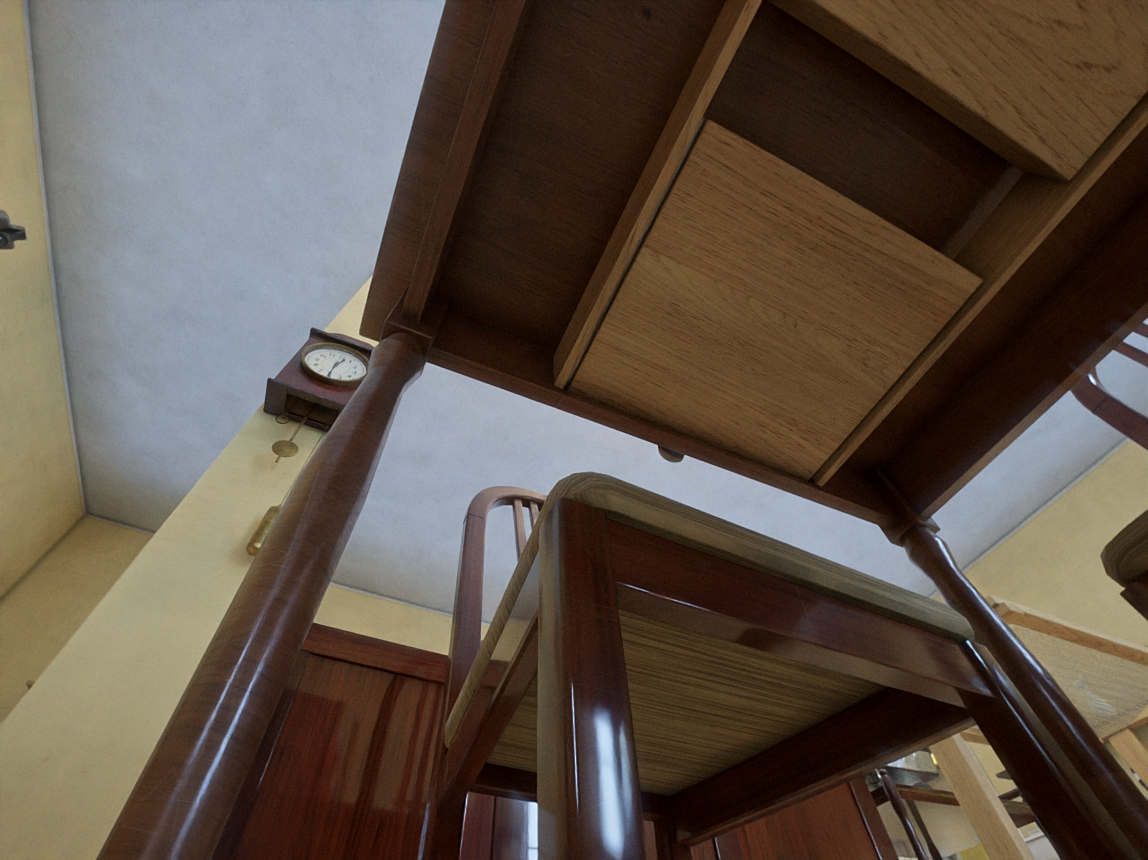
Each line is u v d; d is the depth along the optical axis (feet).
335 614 12.026
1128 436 2.445
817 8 1.147
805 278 1.506
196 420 9.842
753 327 1.597
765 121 1.478
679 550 1.139
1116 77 1.197
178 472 10.595
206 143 7.089
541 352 1.853
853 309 1.562
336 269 8.202
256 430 4.554
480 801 2.992
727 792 1.831
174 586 3.218
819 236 1.435
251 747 0.608
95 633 2.821
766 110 1.461
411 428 10.005
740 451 1.876
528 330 1.863
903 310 1.563
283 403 4.716
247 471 4.169
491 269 1.734
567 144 1.515
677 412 1.777
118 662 2.763
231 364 9.152
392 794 2.837
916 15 1.135
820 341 1.625
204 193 7.478
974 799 2.952
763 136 1.501
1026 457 10.589
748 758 1.843
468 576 2.574
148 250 7.941
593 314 1.550
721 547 1.178
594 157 1.536
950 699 1.269
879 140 1.503
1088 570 10.232
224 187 7.438
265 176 7.370
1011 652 1.519
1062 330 1.702
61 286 8.240
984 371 1.932
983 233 1.577
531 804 3.091
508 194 1.596
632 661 1.442
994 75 1.201
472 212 1.626
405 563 12.232
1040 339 1.764
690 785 1.978
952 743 3.175
